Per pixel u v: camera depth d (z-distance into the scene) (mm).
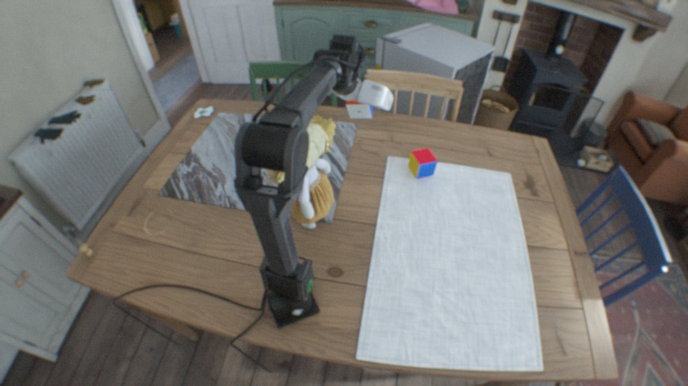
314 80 467
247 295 668
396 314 646
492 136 1076
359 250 755
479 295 672
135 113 1910
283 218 411
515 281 693
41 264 1049
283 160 359
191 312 631
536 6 1910
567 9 1614
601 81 1916
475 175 933
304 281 511
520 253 746
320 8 1884
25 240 963
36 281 1018
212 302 651
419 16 1821
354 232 789
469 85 1457
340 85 625
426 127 1094
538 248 757
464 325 626
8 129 1014
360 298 672
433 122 1117
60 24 1155
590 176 2044
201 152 989
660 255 602
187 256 727
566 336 595
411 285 692
